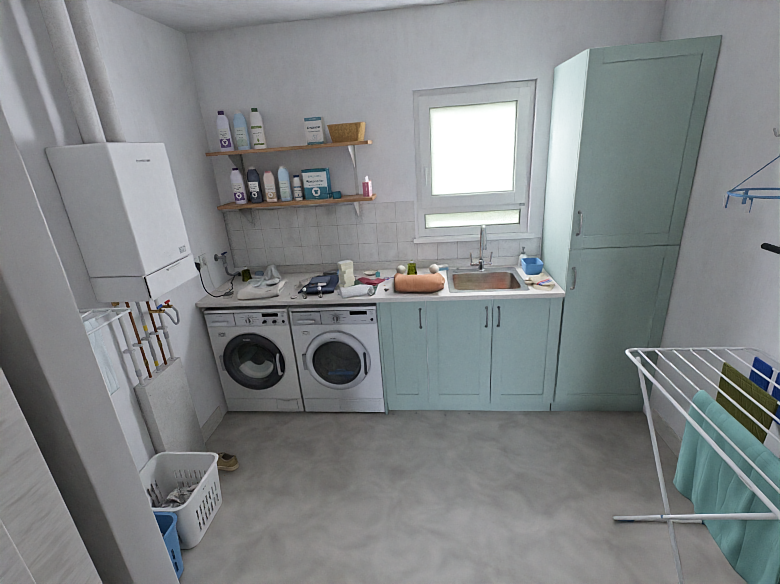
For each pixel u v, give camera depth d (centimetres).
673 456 237.8
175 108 258.3
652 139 212.1
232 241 320.2
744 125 181.2
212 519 218.8
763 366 163.3
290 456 260.4
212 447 273.8
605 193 224.1
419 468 243.0
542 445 253.5
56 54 163.4
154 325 226.4
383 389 285.4
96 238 181.3
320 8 241.5
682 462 156.7
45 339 31.8
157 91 241.6
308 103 278.2
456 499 220.3
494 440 260.7
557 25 247.3
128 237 179.4
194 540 203.5
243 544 204.3
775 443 169.5
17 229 29.6
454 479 233.3
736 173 186.7
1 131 28.4
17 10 160.3
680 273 230.6
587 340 256.8
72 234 181.6
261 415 303.1
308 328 274.8
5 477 28.0
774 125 165.6
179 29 260.9
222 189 306.5
